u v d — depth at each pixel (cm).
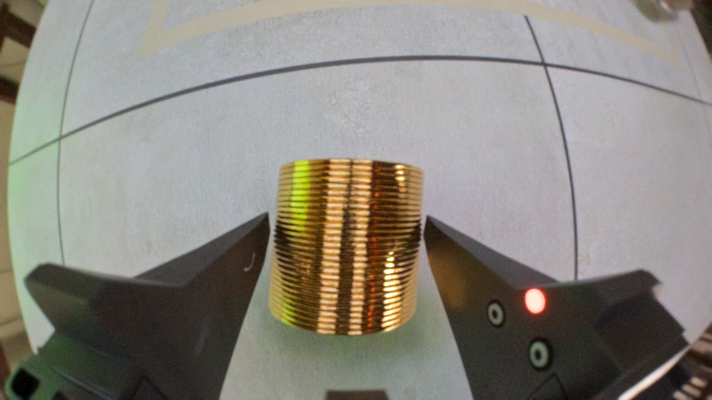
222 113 15.4
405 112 15.5
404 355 14.8
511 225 15.2
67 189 15.0
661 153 15.7
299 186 9.2
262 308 14.9
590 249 15.2
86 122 15.3
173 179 15.2
